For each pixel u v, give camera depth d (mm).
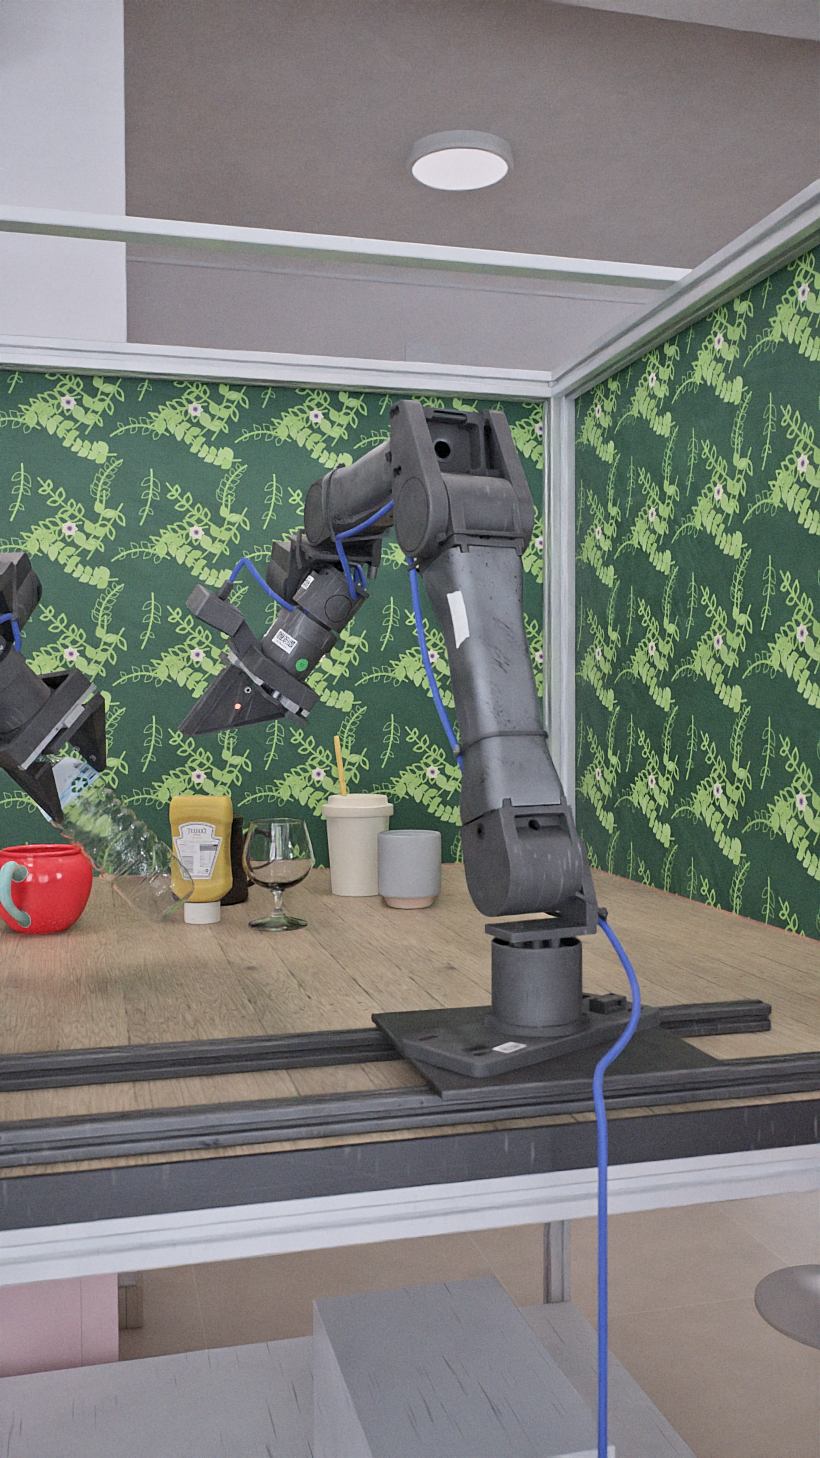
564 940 842
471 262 1415
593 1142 738
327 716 1847
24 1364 1837
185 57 3262
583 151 3829
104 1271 677
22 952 1245
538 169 3957
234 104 3519
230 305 4668
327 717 1847
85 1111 758
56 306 2221
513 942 795
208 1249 691
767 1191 780
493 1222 734
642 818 1678
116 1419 1607
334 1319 1462
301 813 1841
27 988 1087
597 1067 714
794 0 2626
